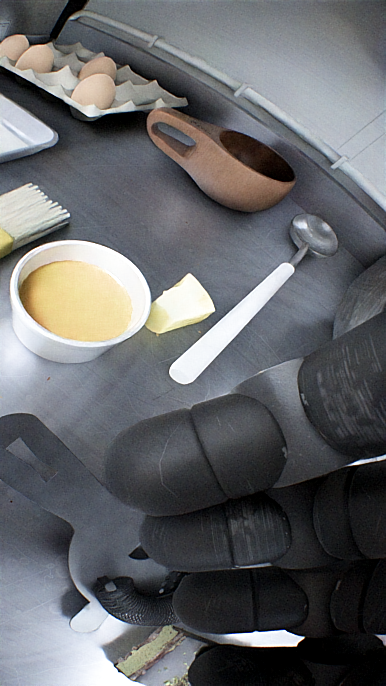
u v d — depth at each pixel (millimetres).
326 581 69
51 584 129
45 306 174
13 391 169
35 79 258
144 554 159
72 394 185
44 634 111
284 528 68
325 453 51
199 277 272
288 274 274
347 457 50
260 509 72
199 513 73
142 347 220
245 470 53
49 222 208
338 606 61
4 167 229
